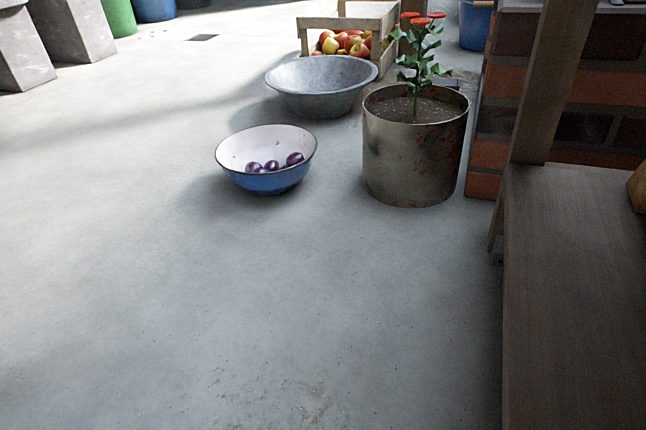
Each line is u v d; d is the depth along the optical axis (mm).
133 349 638
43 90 1657
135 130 1292
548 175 600
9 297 744
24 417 561
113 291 740
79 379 602
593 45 652
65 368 619
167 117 1360
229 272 761
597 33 641
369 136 845
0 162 1173
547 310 410
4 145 1263
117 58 1969
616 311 404
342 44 1612
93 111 1442
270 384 578
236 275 754
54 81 1742
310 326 653
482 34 1653
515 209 541
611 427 318
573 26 509
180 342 643
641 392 339
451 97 899
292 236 832
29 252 843
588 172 600
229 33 2231
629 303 410
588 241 485
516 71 713
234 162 1002
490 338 615
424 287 703
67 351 643
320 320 661
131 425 543
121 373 606
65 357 634
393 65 1641
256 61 1795
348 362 598
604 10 624
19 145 1256
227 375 593
